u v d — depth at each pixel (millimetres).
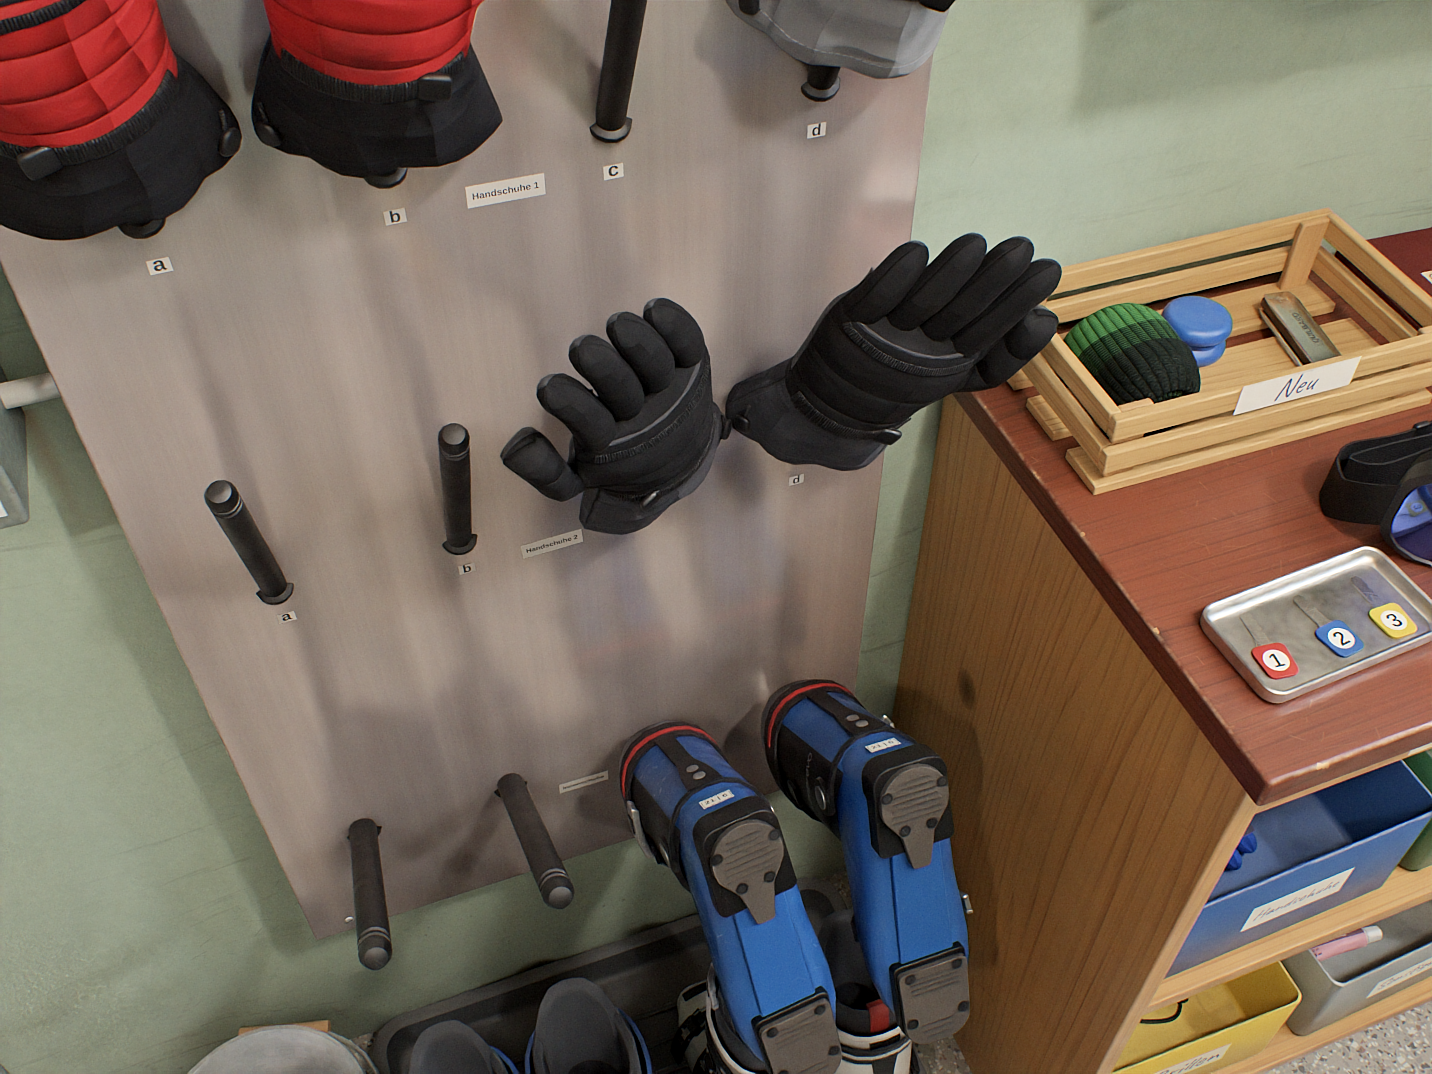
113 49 550
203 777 1137
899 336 811
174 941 1288
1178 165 1043
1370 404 1038
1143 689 941
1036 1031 1298
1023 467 1014
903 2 679
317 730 1054
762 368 952
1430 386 1066
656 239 842
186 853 1201
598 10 723
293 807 1110
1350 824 1209
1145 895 1017
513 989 1546
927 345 817
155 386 788
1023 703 1134
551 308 851
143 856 1182
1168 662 891
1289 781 825
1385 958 1507
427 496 924
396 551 950
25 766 1053
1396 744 847
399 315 814
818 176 853
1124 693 968
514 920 1488
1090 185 1025
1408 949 1514
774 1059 1013
